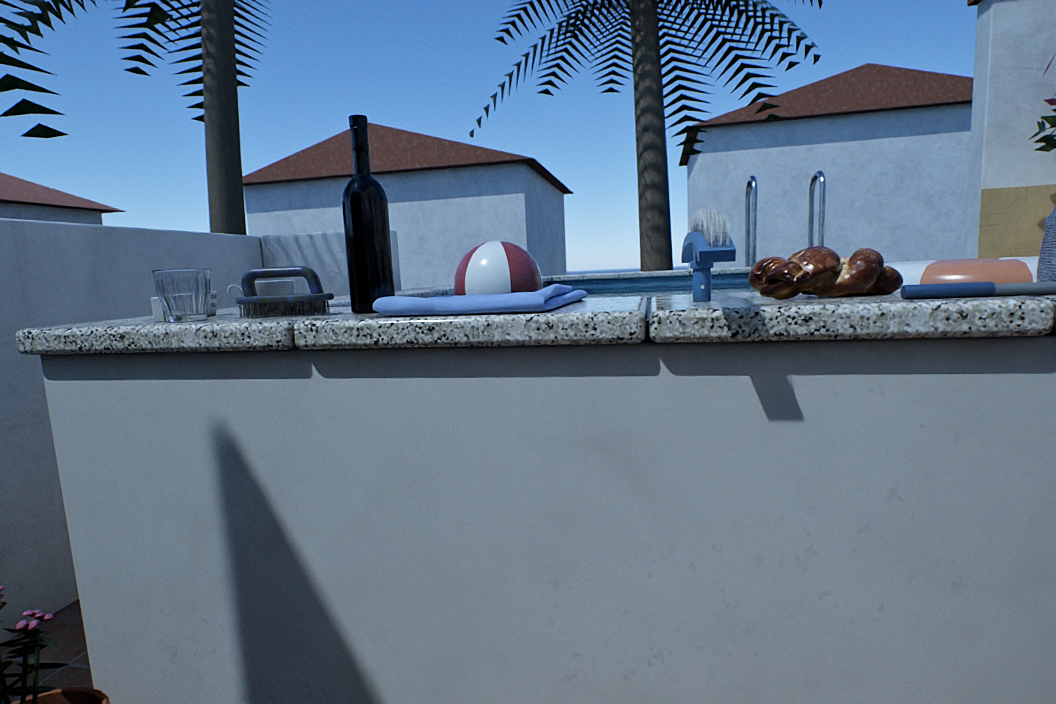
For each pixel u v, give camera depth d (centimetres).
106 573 104.2
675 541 82.1
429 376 86.2
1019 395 70.8
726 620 82.3
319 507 93.2
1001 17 403.6
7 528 147.7
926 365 72.4
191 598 101.1
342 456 91.1
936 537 75.0
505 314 81.1
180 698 104.8
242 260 233.8
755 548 80.0
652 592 83.9
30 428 153.6
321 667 97.6
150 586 102.6
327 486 92.4
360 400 89.0
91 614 106.3
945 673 77.2
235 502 96.4
